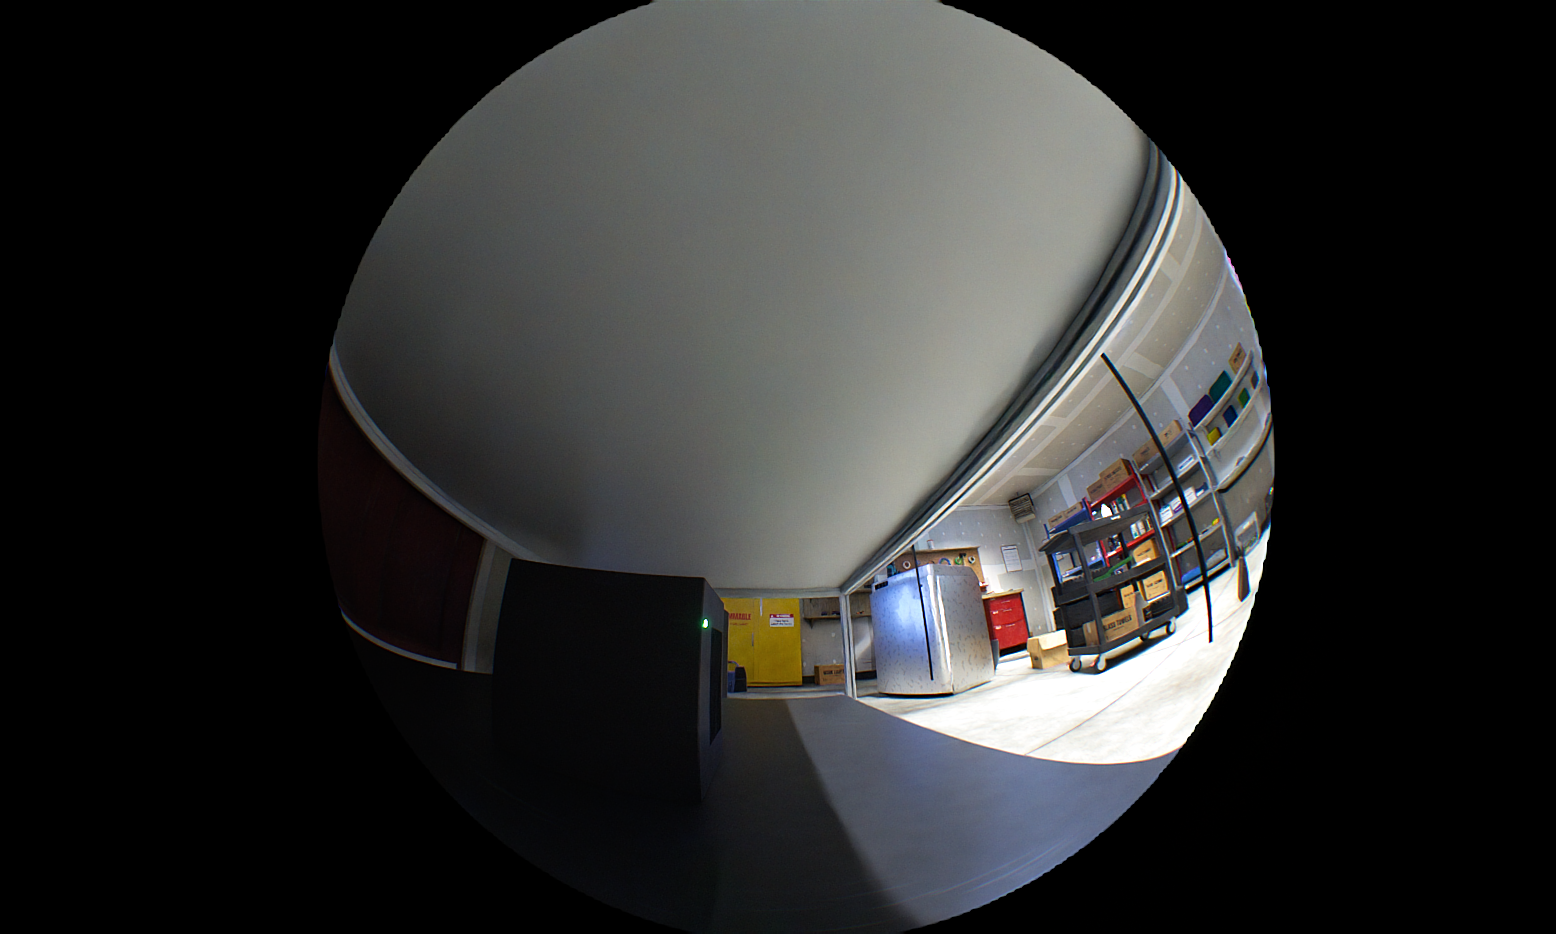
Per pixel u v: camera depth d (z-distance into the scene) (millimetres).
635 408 385
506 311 242
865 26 80
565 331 278
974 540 5146
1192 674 353
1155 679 569
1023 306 268
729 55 102
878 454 492
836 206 204
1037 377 341
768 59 108
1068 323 277
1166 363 2393
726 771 355
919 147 160
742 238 224
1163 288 1629
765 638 3682
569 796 179
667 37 78
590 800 188
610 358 315
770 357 331
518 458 464
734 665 3466
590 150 144
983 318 286
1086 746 447
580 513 659
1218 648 301
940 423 430
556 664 304
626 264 231
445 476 508
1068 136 116
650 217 200
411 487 535
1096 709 659
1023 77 84
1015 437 400
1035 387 348
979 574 4793
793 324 297
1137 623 1129
